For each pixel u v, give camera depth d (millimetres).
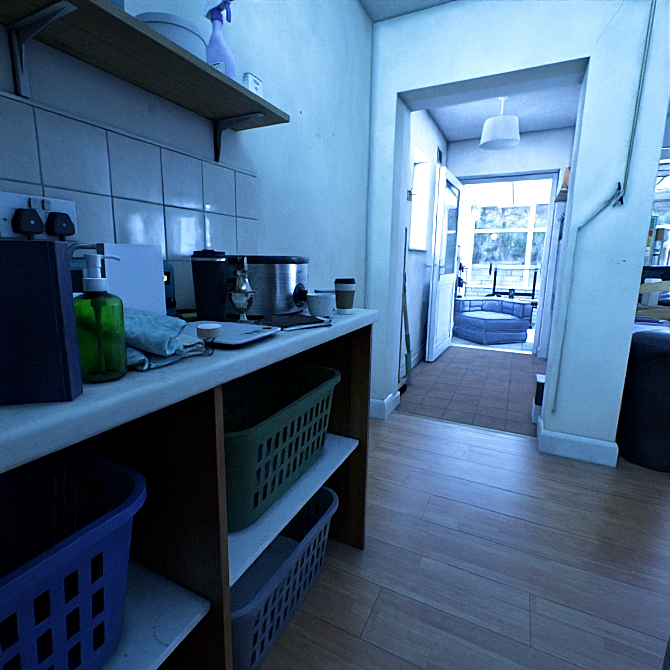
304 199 1742
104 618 579
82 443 831
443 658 1044
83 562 526
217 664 735
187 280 1164
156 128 1030
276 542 1366
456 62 2092
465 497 1761
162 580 758
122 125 944
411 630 1123
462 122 3838
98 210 903
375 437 2348
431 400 2985
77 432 412
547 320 4279
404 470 1982
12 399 419
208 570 704
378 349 2558
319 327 931
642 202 1828
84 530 512
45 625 493
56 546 483
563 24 1861
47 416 393
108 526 534
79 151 854
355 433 1367
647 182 1809
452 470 1987
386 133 2319
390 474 1943
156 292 829
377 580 1297
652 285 2860
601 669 1020
